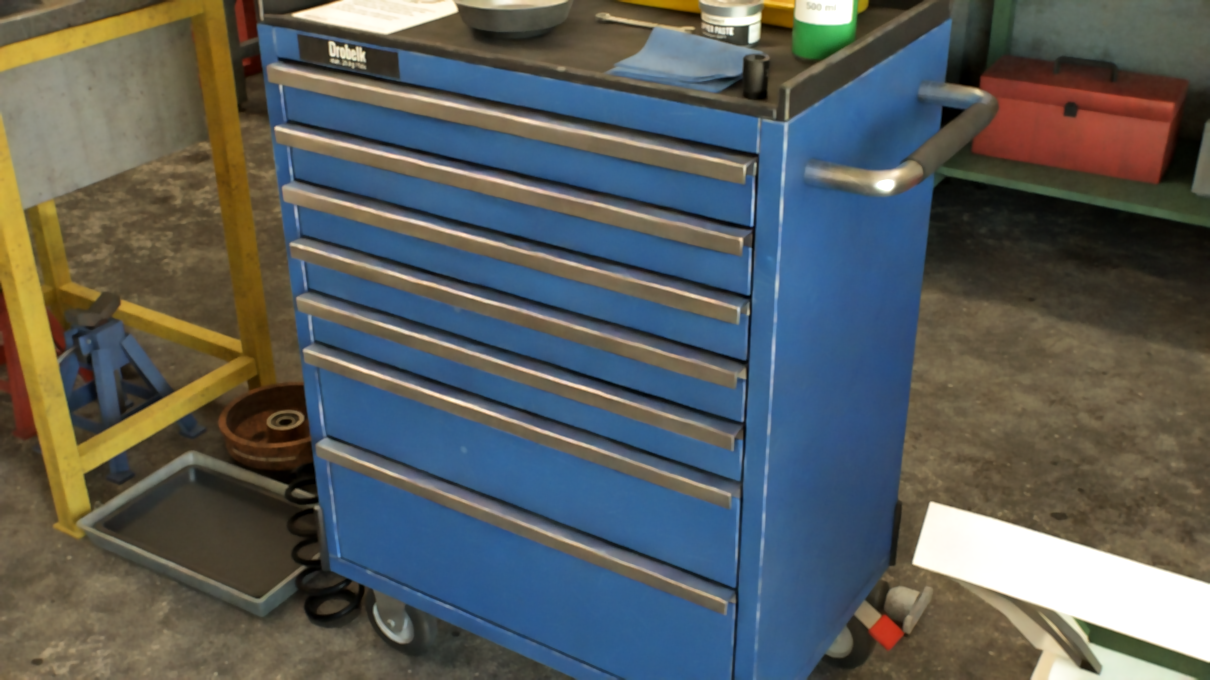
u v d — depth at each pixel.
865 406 1.656
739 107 1.264
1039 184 3.051
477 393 1.620
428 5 1.615
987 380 2.721
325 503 1.877
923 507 2.334
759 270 1.326
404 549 1.823
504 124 1.399
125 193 3.644
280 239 3.366
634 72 1.355
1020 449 2.496
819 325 1.449
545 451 1.596
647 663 1.650
